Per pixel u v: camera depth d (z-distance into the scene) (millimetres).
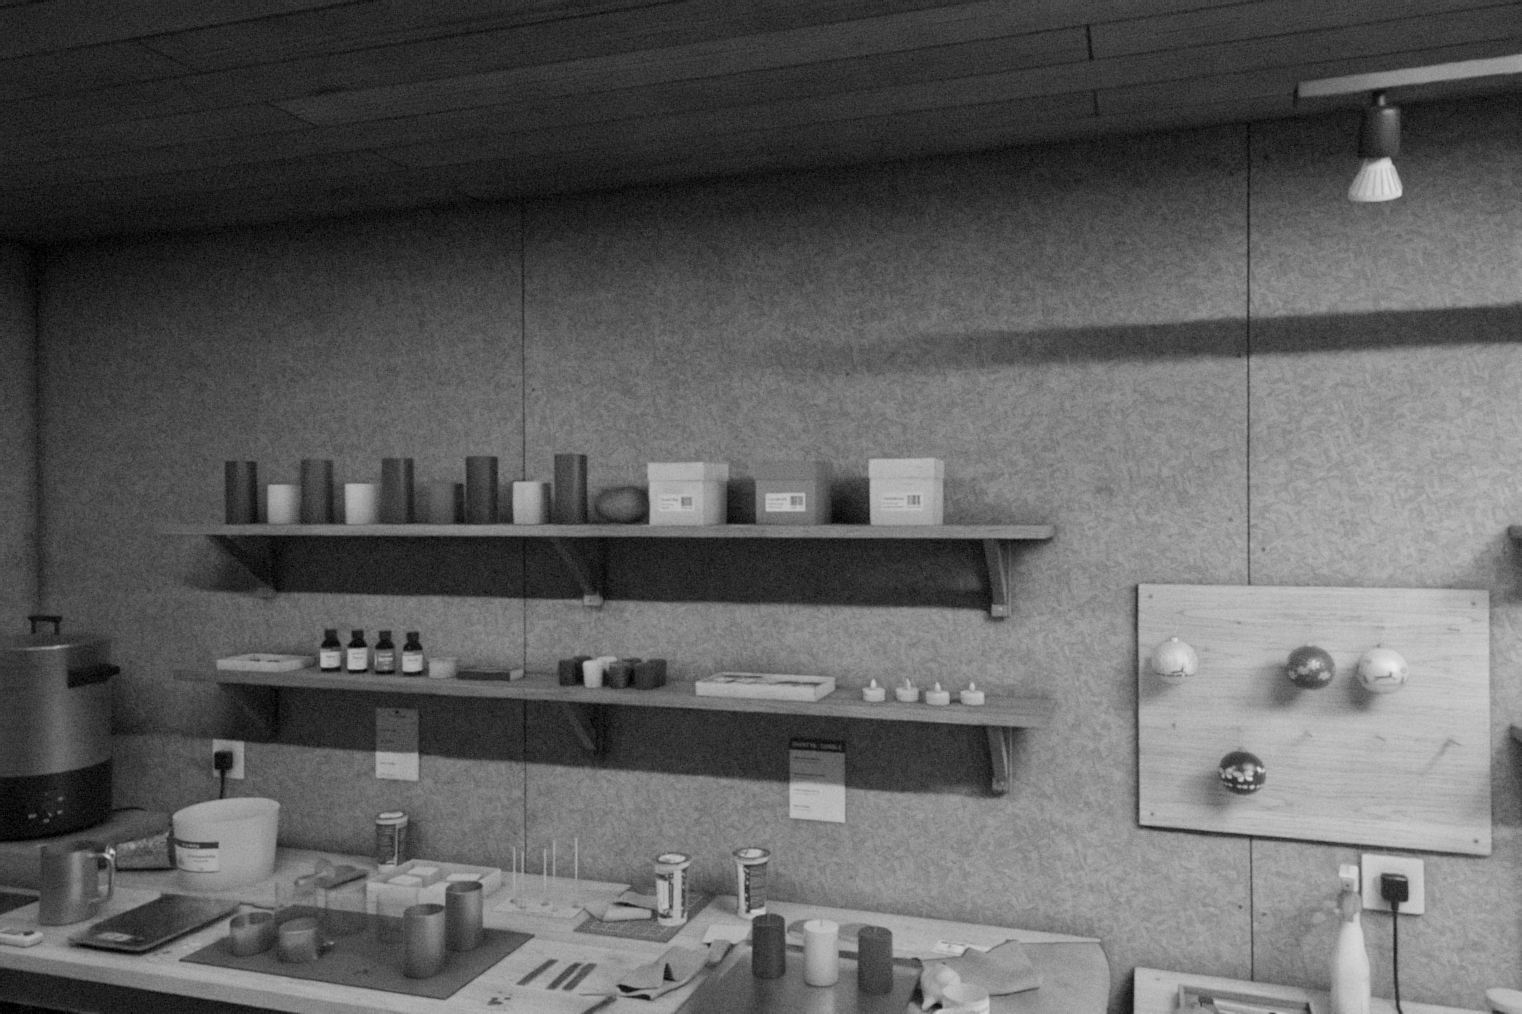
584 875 2221
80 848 2085
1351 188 1215
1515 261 1720
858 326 2042
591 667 2067
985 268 1970
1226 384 1847
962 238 1982
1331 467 1799
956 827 1989
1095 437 1912
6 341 2599
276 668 2288
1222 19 1444
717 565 2130
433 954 1758
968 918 1983
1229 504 1846
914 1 1384
